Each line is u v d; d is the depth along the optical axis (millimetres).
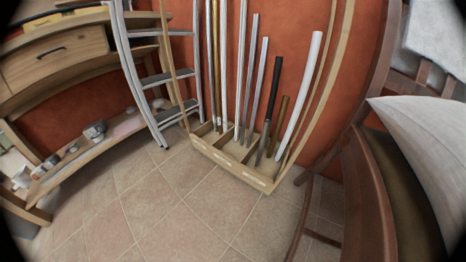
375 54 116
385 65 102
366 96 150
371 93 140
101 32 218
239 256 262
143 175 514
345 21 78
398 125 68
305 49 305
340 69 267
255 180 445
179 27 568
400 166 64
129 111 737
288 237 305
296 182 471
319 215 354
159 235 291
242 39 375
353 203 96
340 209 350
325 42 242
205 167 598
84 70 331
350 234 70
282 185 503
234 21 382
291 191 471
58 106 291
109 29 278
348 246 60
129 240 236
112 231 236
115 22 187
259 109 573
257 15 310
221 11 323
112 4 140
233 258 256
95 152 377
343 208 349
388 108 88
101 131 472
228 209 415
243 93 580
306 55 315
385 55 95
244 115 575
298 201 425
